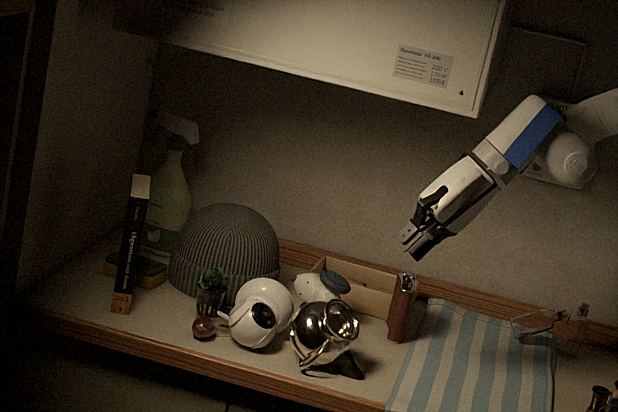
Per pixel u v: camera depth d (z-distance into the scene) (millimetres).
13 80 1830
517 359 2127
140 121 2344
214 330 1977
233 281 2077
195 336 1938
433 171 2283
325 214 2346
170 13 1906
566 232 2260
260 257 2096
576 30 2171
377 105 2275
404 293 2060
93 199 2191
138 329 1918
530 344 2211
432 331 2169
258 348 1945
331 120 2300
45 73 1837
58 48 1855
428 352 2072
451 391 1933
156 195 2239
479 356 2103
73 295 1996
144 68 2285
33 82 1845
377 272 2286
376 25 1845
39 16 1818
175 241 2251
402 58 1849
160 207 2239
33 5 1804
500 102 2228
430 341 2123
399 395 1877
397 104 2267
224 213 2108
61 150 1975
